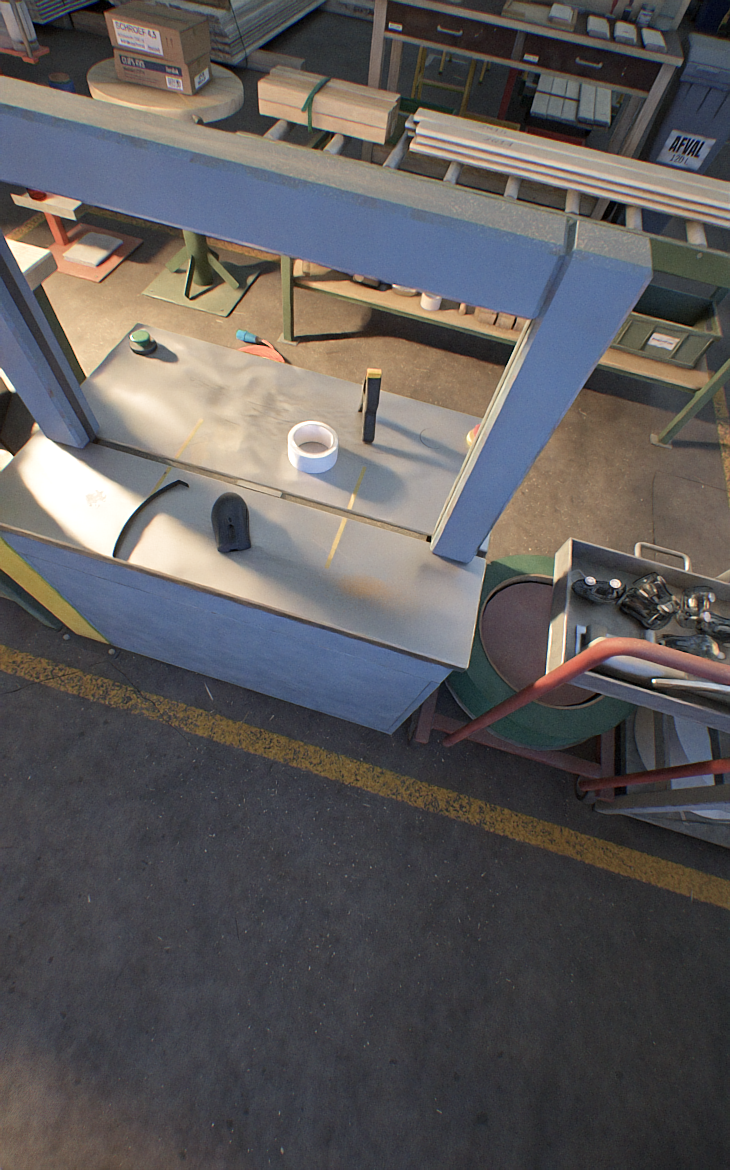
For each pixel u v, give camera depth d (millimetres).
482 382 2372
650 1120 1097
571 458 2164
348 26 5191
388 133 1752
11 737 1363
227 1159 1003
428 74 4653
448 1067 1108
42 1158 978
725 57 2478
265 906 1225
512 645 1343
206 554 816
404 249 446
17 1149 981
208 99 1800
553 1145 1061
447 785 1415
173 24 1675
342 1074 1084
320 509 894
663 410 2404
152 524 835
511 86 3488
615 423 2316
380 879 1280
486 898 1282
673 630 856
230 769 1378
